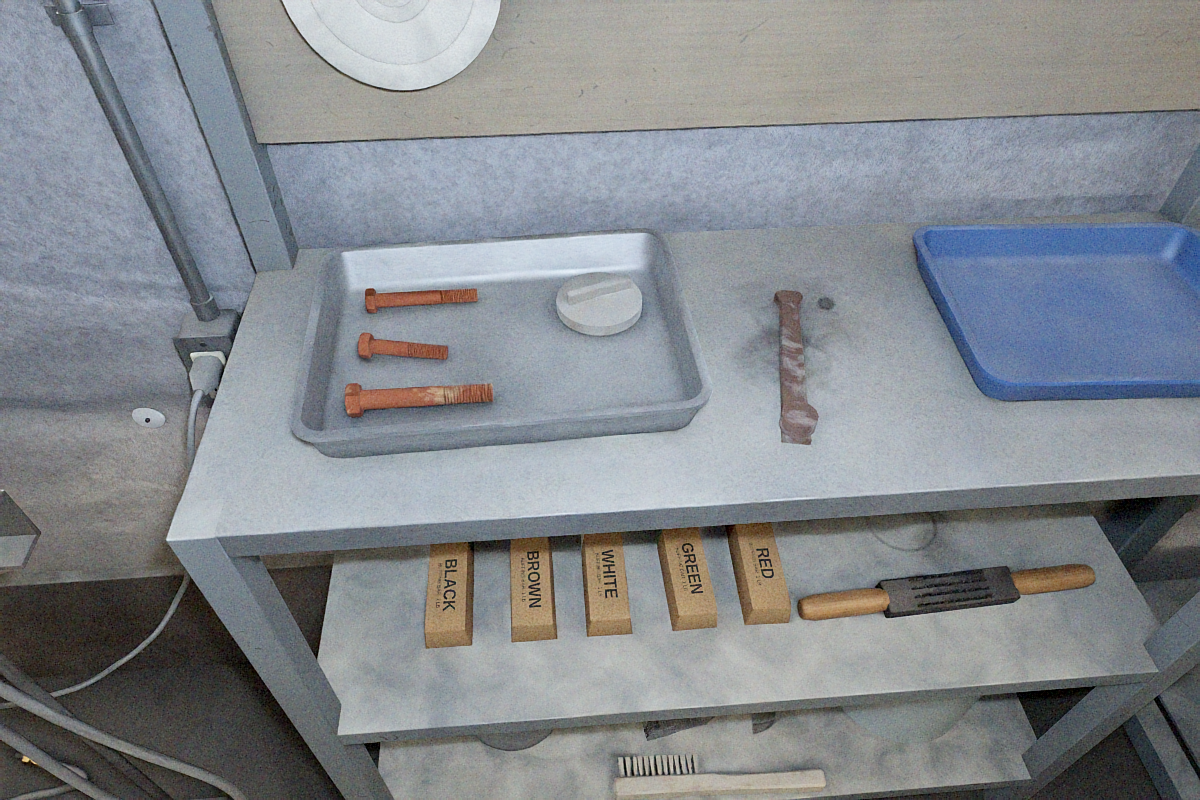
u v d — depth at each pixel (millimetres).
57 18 633
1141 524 1123
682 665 868
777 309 718
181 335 826
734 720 1170
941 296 681
